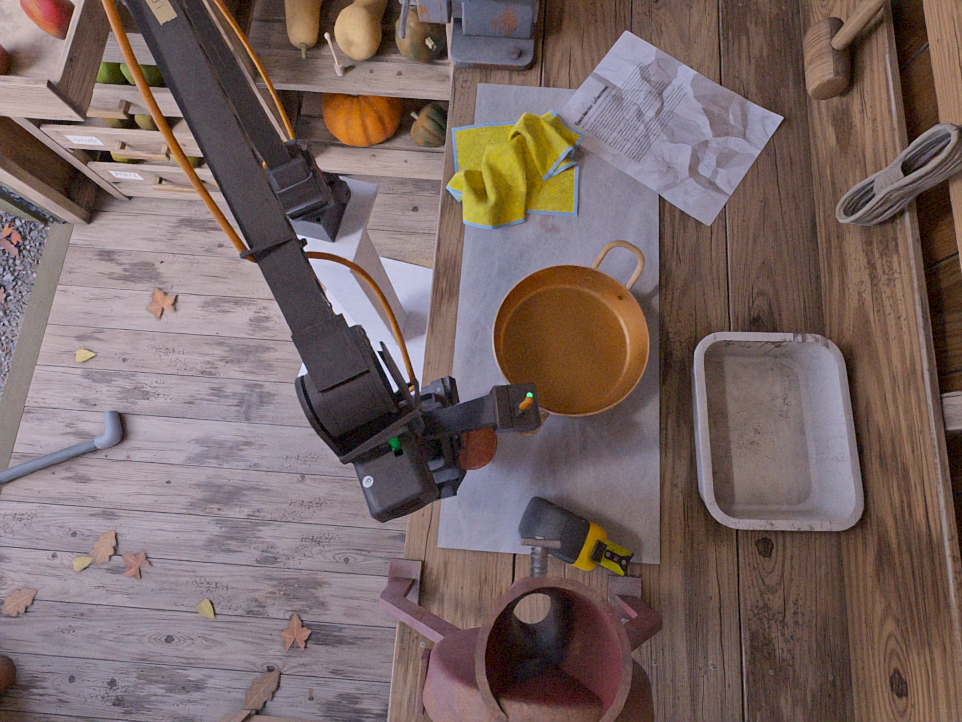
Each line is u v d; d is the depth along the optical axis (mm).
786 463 640
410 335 1575
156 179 1521
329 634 1400
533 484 635
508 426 454
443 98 1204
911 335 539
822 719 581
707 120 753
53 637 1396
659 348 678
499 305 633
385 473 420
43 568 1435
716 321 686
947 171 479
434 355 674
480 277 695
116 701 1363
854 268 632
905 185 508
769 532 626
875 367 586
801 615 605
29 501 1476
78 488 1484
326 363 375
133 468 1497
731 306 690
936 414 508
